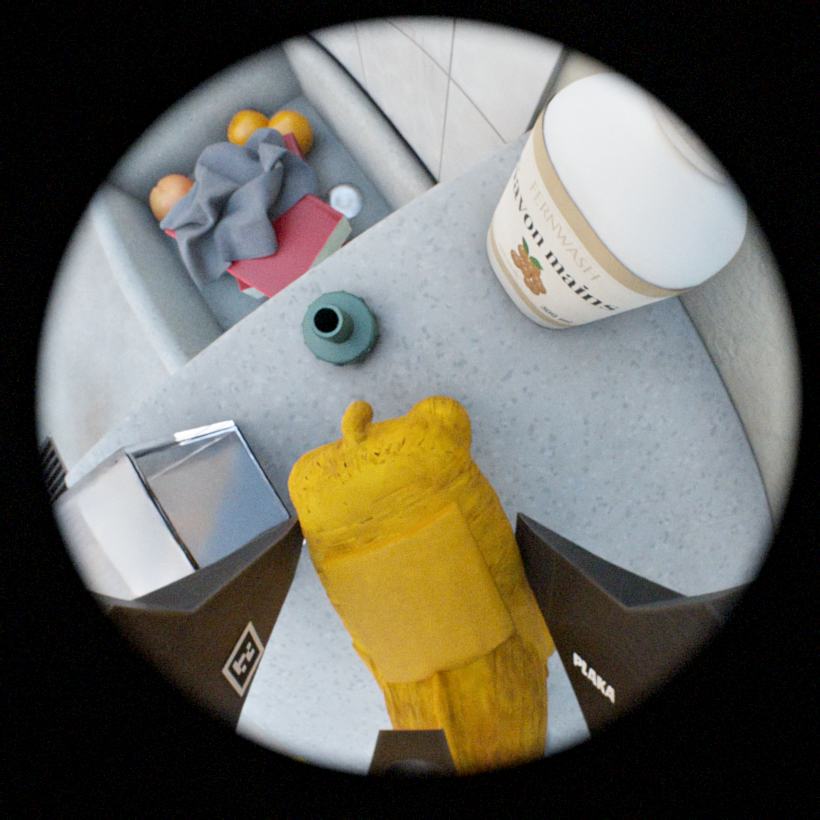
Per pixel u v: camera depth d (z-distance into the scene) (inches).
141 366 39.00
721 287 5.73
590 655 2.84
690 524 7.16
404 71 10.08
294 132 17.46
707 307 6.35
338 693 7.46
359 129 14.57
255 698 7.51
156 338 14.74
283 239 15.03
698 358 6.91
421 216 6.75
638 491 7.11
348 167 19.89
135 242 15.92
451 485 3.81
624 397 6.97
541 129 3.33
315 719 7.54
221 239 14.44
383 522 3.54
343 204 20.02
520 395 6.98
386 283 6.84
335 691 7.46
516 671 3.45
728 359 6.56
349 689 7.45
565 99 3.05
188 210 14.36
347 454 3.84
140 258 15.65
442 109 9.95
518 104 7.04
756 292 5.00
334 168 19.90
